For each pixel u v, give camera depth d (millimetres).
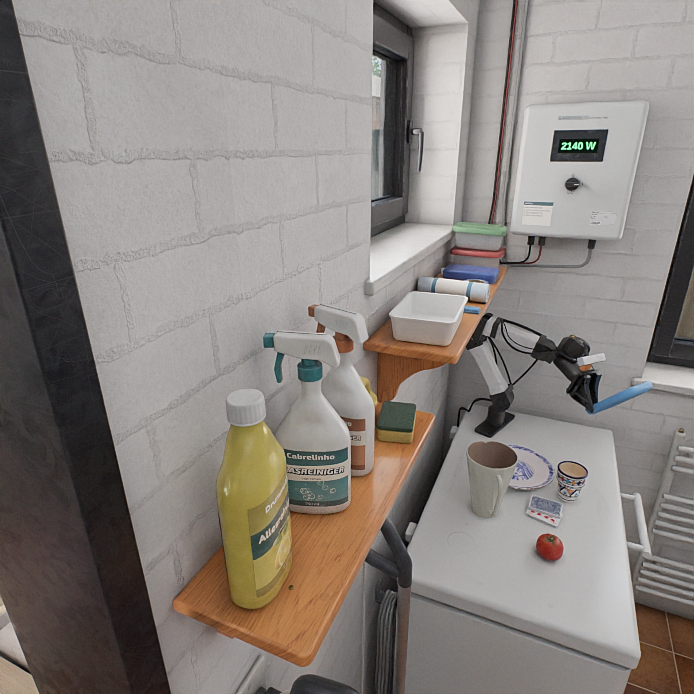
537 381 1911
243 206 575
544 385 1905
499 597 1132
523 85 1577
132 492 479
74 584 469
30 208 335
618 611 1097
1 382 391
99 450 420
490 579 1180
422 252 1282
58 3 343
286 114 629
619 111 1391
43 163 338
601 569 1206
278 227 652
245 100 549
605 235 1517
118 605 468
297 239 704
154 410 490
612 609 1101
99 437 418
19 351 365
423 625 1228
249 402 483
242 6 520
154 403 488
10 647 1400
